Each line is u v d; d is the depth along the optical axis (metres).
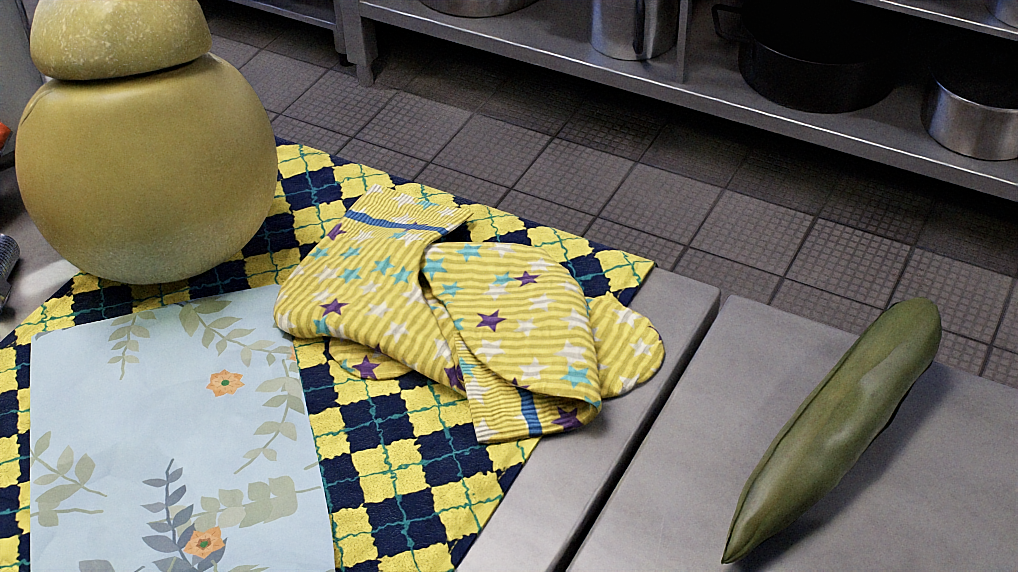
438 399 0.613
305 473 0.581
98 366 0.634
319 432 0.600
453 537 0.554
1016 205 1.917
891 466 0.577
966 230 1.880
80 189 0.599
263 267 0.685
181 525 0.562
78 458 0.591
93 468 0.587
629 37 1.882
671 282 0.670
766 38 1.940
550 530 0.558
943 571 0.536
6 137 0.693
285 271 0.682
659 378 0.621
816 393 0.568
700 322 0.649
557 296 0.630
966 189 1.948
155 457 0.590
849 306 1.773
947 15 1.588
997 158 1.706
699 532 0.555
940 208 1.918
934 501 0.562
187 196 0.610
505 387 0.603
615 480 0.591
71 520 0.565
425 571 0.542
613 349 0.627
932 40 1.929
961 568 0.537
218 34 2.338
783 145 2.042
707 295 0.662
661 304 0.658
